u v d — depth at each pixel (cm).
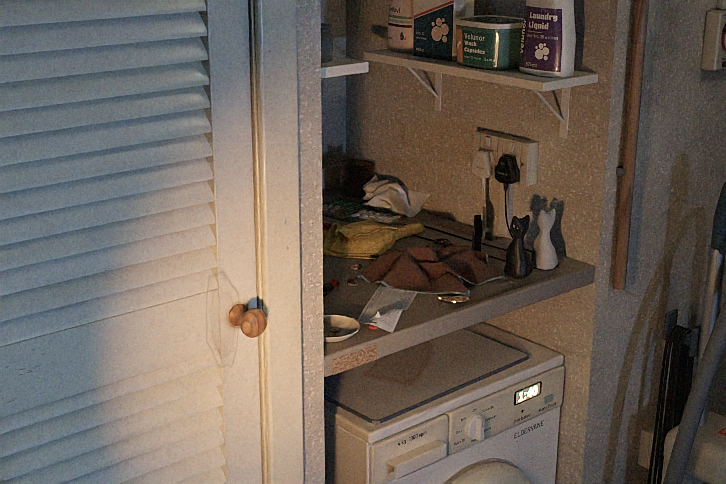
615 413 219.2
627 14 190.4
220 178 141.2
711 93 214.1
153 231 136.8
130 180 133.8
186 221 140.0
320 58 148.2
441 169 230.6
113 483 142.0
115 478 142.2
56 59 123.9
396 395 193.7
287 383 155.1
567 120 201.1
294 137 145.2
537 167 209.1
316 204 154.0
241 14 137.2
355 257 206.4
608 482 223.8
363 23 240.7
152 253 137.6
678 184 214.2
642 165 204.5
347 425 186.0
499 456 207.1
